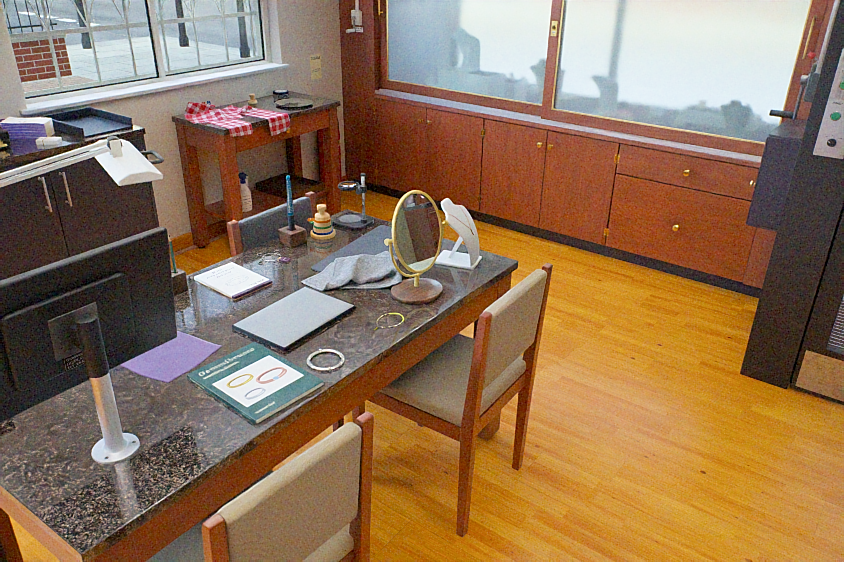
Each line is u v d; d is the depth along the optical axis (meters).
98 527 1.355
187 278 2.291
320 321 2.025
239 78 4.259
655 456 2.678
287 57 4.513
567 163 4.145
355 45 4.782
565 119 4.062
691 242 3.869
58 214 3.156
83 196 3.216
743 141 3.535
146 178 1.643
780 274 2.918
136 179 1.632
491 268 2.389
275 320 2.026
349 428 1.494
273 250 2.495
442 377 2.285
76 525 1.359
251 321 2.020
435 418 2.181
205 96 4.102
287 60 4.520
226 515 1.276
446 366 2.342
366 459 1.564
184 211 4.208
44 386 1.465
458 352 2.420
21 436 1.588
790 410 2.949
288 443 1.723
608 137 3.925
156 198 4.030
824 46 2.654
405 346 2.035
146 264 1.553
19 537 2.296
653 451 2.703
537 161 4.260
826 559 2.264
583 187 4.138
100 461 1.510
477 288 2.259
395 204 5.031
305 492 1.421
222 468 1.534
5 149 3.002
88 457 1.528
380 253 2.397
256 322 2.015
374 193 5.229
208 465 1.509
